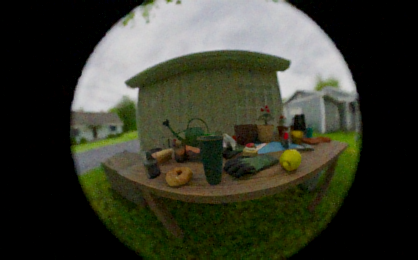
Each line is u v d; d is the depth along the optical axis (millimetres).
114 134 8664
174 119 1681
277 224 336
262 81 1484
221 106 1621
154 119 1680
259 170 244
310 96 3260
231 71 1517
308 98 3467
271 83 1502
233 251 205
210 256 170
